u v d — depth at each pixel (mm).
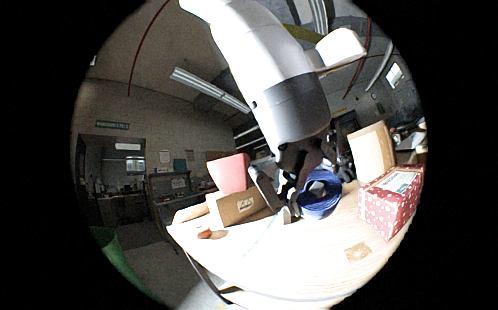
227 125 3913
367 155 233
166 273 384
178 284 292
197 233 277
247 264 148
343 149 8483
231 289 287
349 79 2593
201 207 569
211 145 2950
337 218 196
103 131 659
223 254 192
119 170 3912
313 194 115
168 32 708
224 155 3196
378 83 1959
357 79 2496
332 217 214
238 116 4438
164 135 1824
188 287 296
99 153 2364
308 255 126
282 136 79
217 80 2036
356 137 276
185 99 2501
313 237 176
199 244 240
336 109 3581
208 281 273
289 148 91
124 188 2055
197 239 271
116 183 3421
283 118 70
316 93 59
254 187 506
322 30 730
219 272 125
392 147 146
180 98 2382
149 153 1456
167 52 1061
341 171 417
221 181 450
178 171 1712
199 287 334
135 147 1428
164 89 1844
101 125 613
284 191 121
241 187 447
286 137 77
